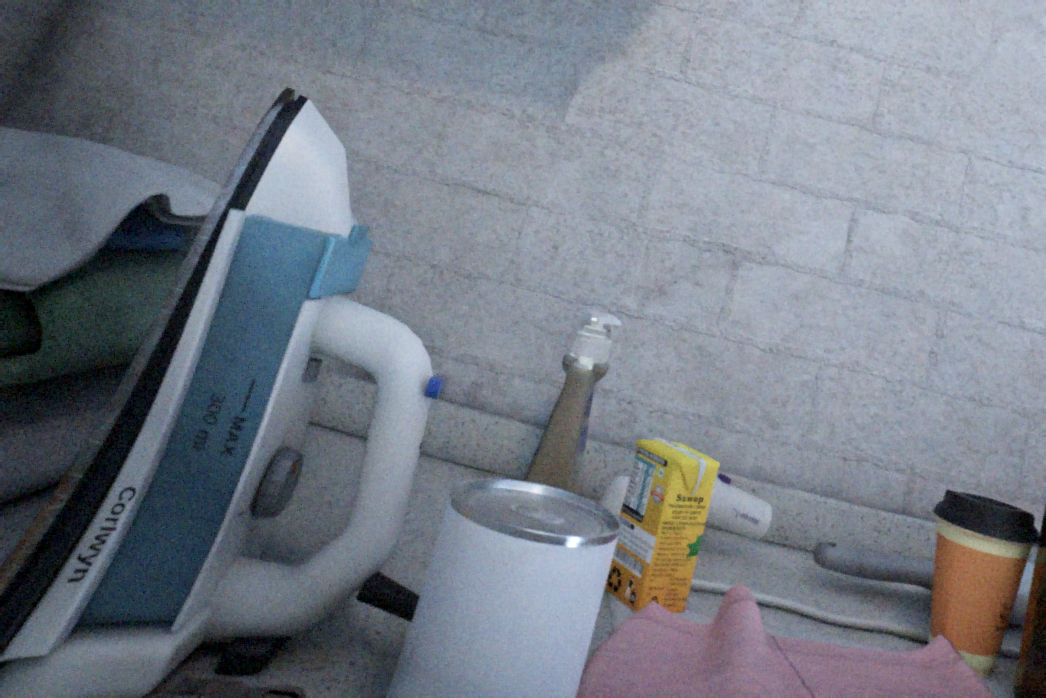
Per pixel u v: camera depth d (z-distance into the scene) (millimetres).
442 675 373
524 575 384
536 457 766
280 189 496
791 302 962
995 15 1065
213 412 447
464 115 985
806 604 727
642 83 1010
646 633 578
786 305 960
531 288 945
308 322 476
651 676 520
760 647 548
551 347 931
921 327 966
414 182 963
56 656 417
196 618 440
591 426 915
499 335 930
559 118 993
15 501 596
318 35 995
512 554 385
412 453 488
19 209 576
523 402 915
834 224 986
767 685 516
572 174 978
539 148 982
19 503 594
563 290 947
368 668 465
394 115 979
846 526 893
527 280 946
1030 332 974
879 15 1054
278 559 562
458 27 1010
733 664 527
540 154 981
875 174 1004
